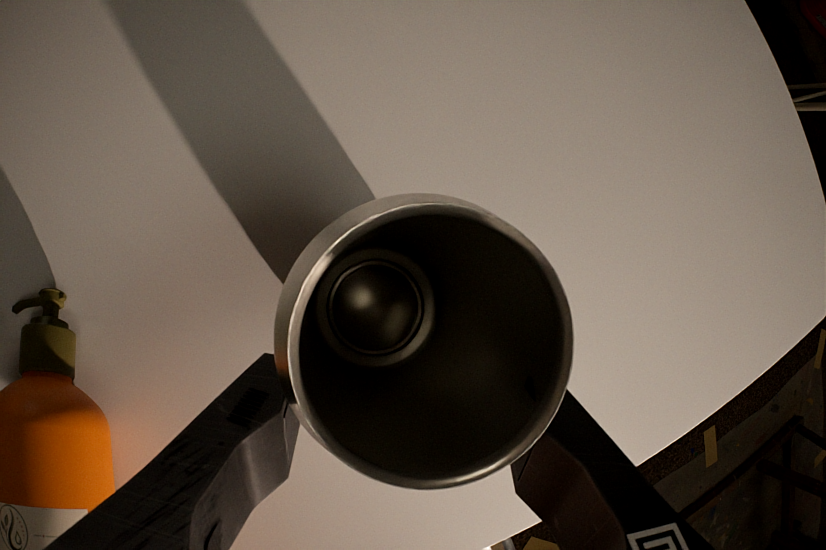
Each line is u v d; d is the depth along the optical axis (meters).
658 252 0.283
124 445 0.231
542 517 0.110
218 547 0.084
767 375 1.154
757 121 0.301
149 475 0.077
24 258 0.216
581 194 0.273
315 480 0.251
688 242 0.288
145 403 0.234
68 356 0.201
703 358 0.293
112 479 0.197
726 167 0.294
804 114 1.185
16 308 0.205
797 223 0.311
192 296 0.238
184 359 0.237
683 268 0.287
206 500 0.079
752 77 0.301
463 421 0.138
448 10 0.256
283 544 0.248
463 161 0.260
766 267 0.304
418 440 0.135
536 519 0.274
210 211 0.238
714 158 0.292
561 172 0.270
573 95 0.271
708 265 0.292
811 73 1.204
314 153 0.246
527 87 0.266
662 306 0.285
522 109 0.265
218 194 0.238
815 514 1.269
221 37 0.234
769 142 0.304
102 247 0.227
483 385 0.150
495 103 0.262
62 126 0.218
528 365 0.126
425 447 0.128
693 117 0.288
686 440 1.100
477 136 0.261
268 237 0.244
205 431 0.090
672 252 0.285
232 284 0.241
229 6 0.234
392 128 0.253
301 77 0.244
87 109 0.221
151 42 0.226
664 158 0.283
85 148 0.222
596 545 0.088
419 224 0.154
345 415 0.143
